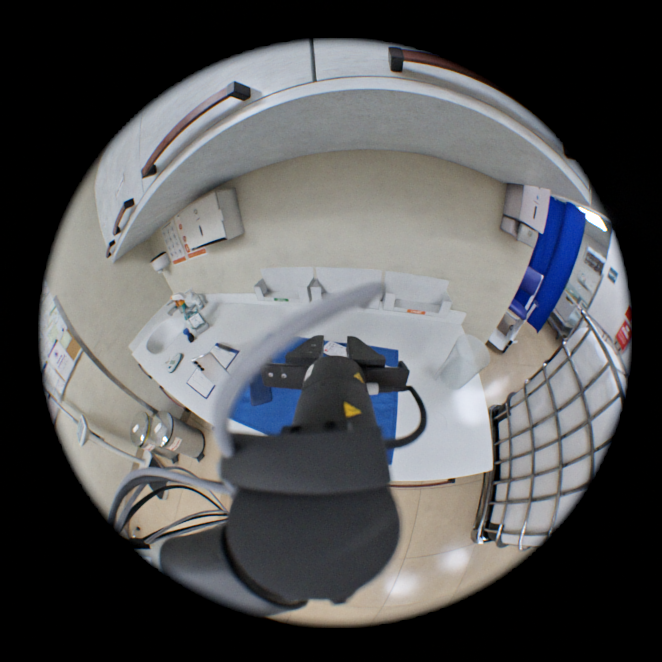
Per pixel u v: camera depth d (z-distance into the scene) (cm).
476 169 20.6
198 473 75.1
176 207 37.0
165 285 85.6
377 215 43.4
